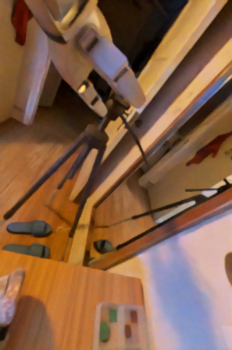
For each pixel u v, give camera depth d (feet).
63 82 10.546
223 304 0.864
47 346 0.779
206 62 2.208
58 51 0.519
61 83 10.178
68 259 3.314
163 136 2.169
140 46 11.127
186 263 1.146
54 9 0.342
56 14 0.357
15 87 4.457
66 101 8.749
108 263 1.880
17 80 4.370
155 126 2.708
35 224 3.158
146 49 9.948
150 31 10.573
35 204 3.670
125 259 1.769
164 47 3.083
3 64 3.468
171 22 8.028
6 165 3.877
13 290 0.648
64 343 0.822
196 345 0.883
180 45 2.081
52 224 3.603
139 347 0.972
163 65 2.369
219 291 0.905
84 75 0.667
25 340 0.749
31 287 0.888
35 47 3.933
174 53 2.148
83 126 7.975
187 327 0.960
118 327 1.021
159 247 1.429
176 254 1.249
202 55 2.407
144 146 2.723
